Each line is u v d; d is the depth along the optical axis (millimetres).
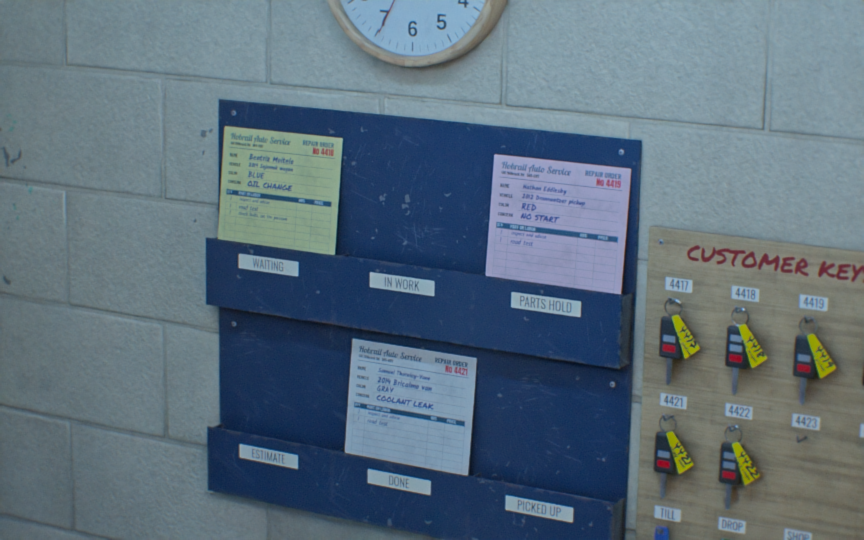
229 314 3278
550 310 2951
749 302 2833
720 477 2872
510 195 2986
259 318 3251
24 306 3495
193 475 3379
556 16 2914
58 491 3532
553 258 2960
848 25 2708
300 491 3223
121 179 3343
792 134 2777
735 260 2832
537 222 2969
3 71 3427
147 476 3427
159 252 3331
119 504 3469
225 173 3222
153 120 3291
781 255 2798
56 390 3493
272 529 3320
